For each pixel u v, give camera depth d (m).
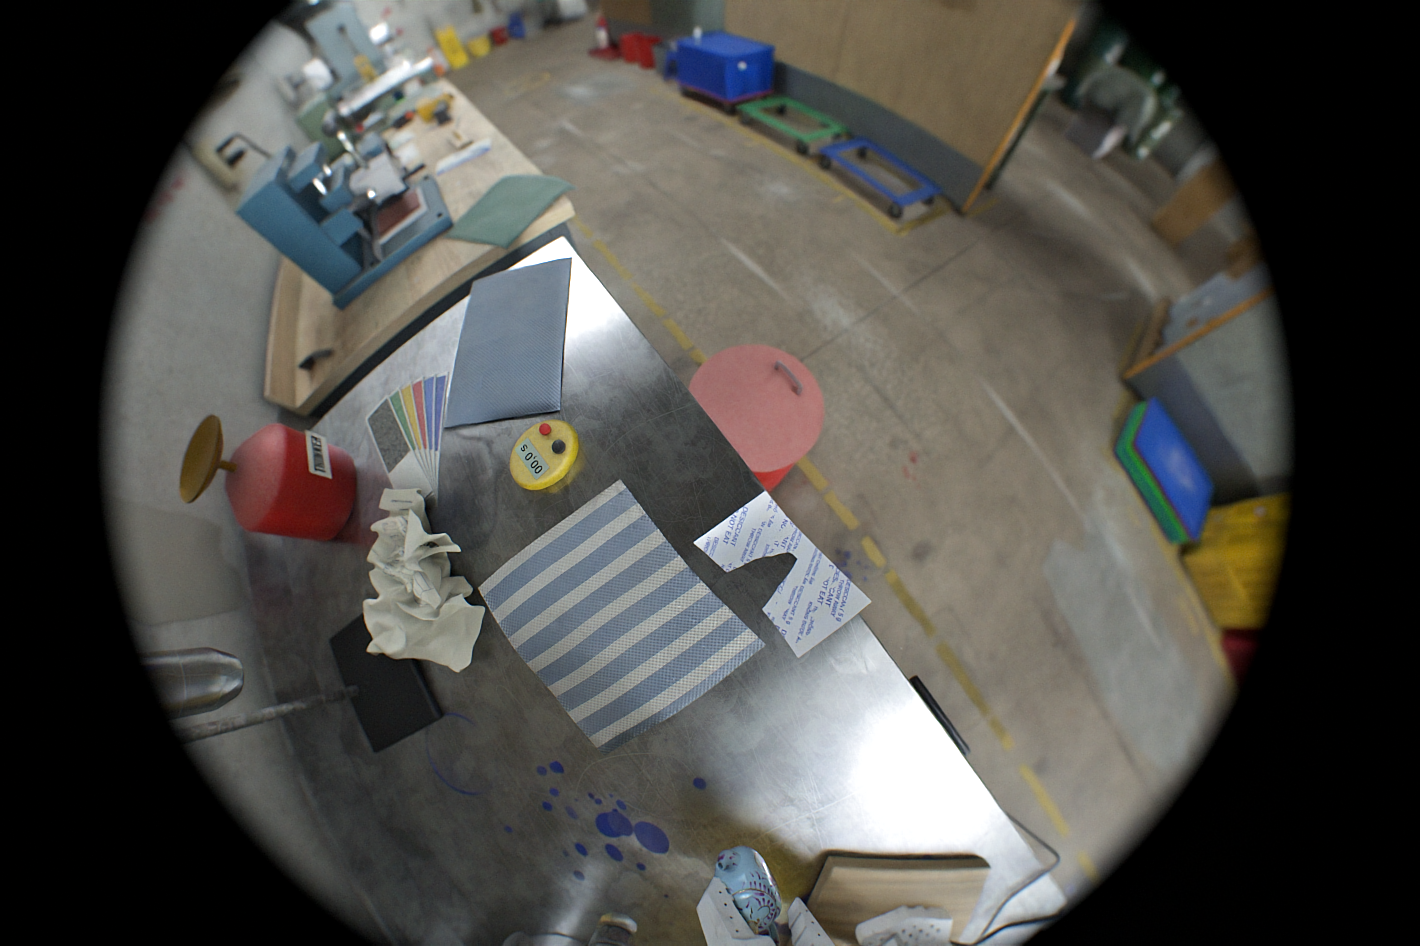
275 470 0.233
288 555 0.310
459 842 0.209
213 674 0.081
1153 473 0.941
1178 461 0.938
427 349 0.390
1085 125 1.855
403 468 0.326
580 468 0.330
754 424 0.774
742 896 0.130
